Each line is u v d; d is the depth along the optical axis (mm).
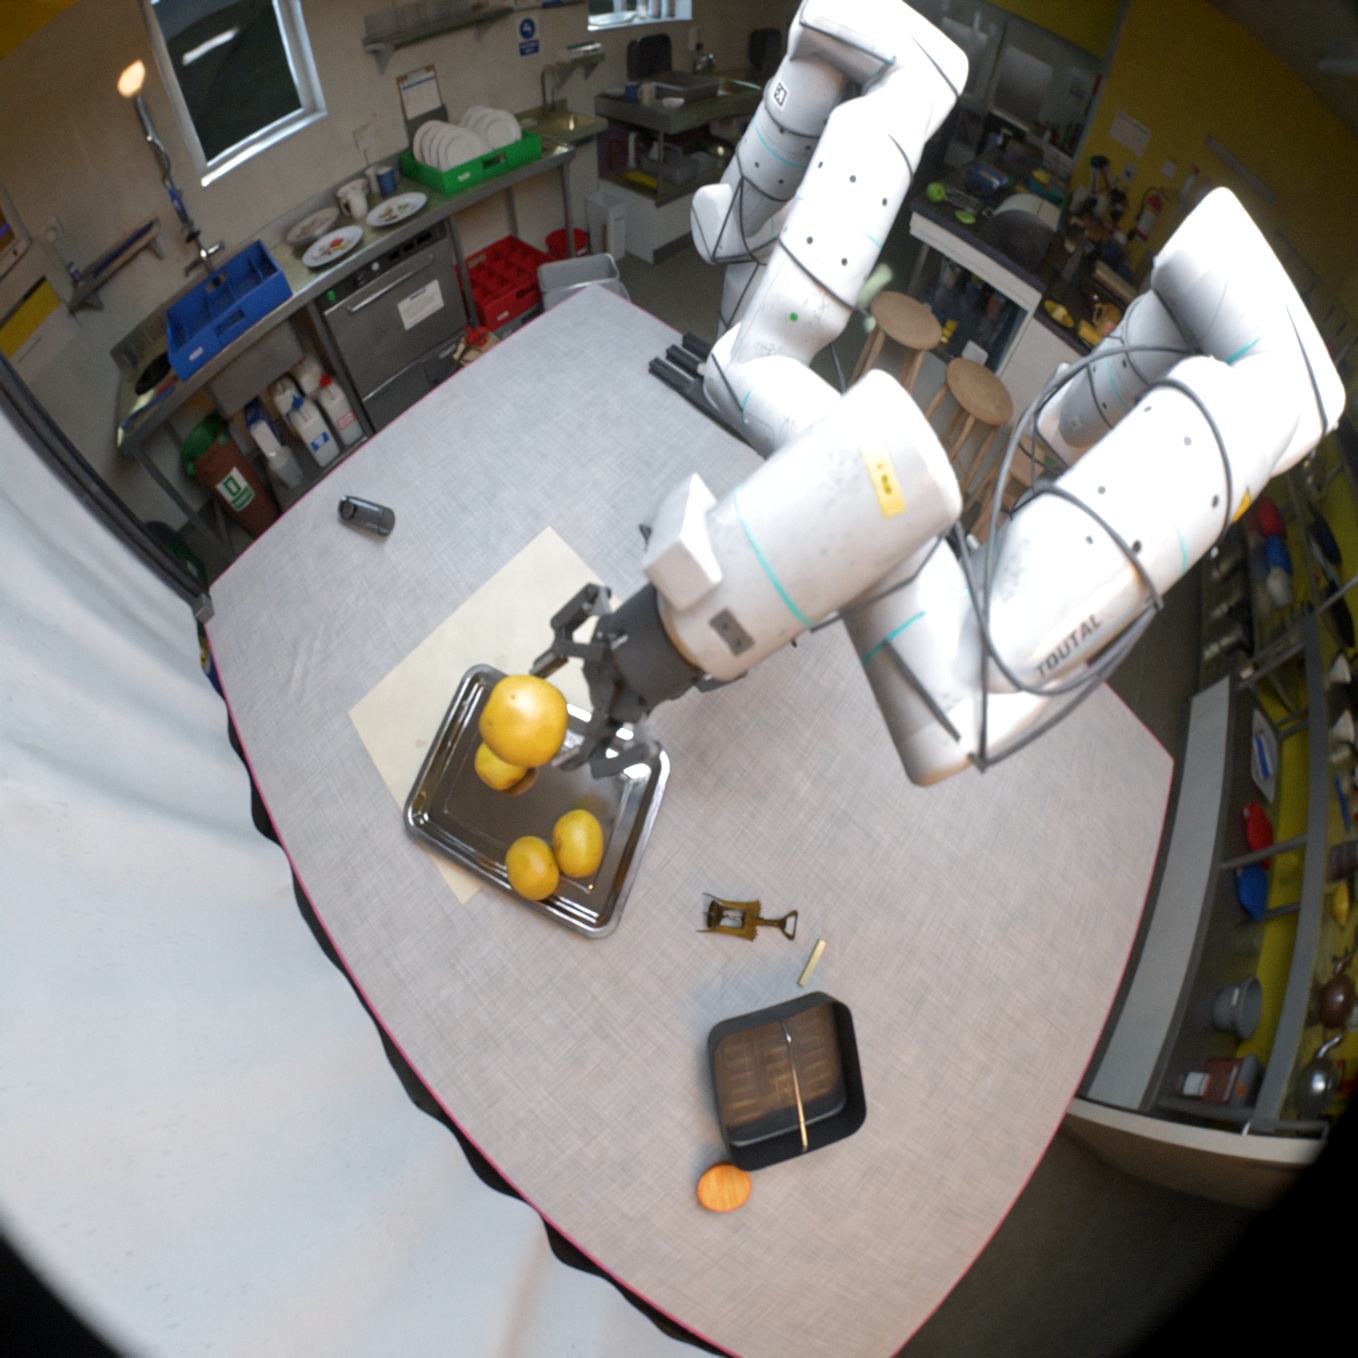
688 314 2720
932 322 1642
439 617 839
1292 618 904
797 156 522
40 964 131
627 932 594
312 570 886
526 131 1850
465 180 1722
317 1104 310
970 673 256
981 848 611
